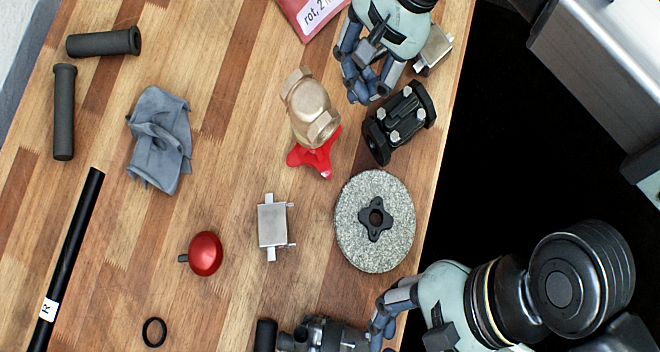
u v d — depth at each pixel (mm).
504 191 1613
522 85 1693
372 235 717
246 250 738
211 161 768
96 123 784
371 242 728
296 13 803
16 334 713
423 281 457
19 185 763
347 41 548
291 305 720
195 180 762
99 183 649
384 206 739
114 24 822
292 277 729
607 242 336
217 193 757
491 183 1619
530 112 1671
